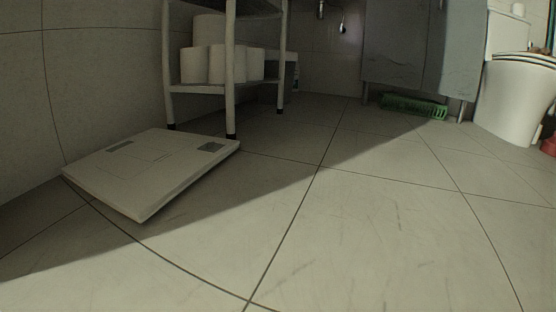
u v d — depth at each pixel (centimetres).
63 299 11.3
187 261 19.6
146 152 38.2
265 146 50.4
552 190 30.8
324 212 28.8
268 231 25.0
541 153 61.0
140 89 48.2
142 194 25.6
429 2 76.3
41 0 18.4
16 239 14.5
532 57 49.4
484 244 20.5
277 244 23.1
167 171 32.0
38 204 21.8
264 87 95.1
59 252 15.9
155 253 19.8
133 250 19.5
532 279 13.0
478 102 100.9
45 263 13.8
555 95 47.8
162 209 26.9
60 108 29.1
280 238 24.0
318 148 50.8
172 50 54.9
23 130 22.2
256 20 95.4
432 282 17.0
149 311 13.5
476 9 67.1
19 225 16.7
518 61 56.9
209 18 51.4
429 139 63.7
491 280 15.1
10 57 16.9
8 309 7.4
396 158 47.3
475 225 24.3
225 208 28.6
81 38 29.3
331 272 19.5
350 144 54.5
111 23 34.7
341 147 52.2
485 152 55.6
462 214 27.1
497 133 80.1
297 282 18.4
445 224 25.4
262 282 18.3
